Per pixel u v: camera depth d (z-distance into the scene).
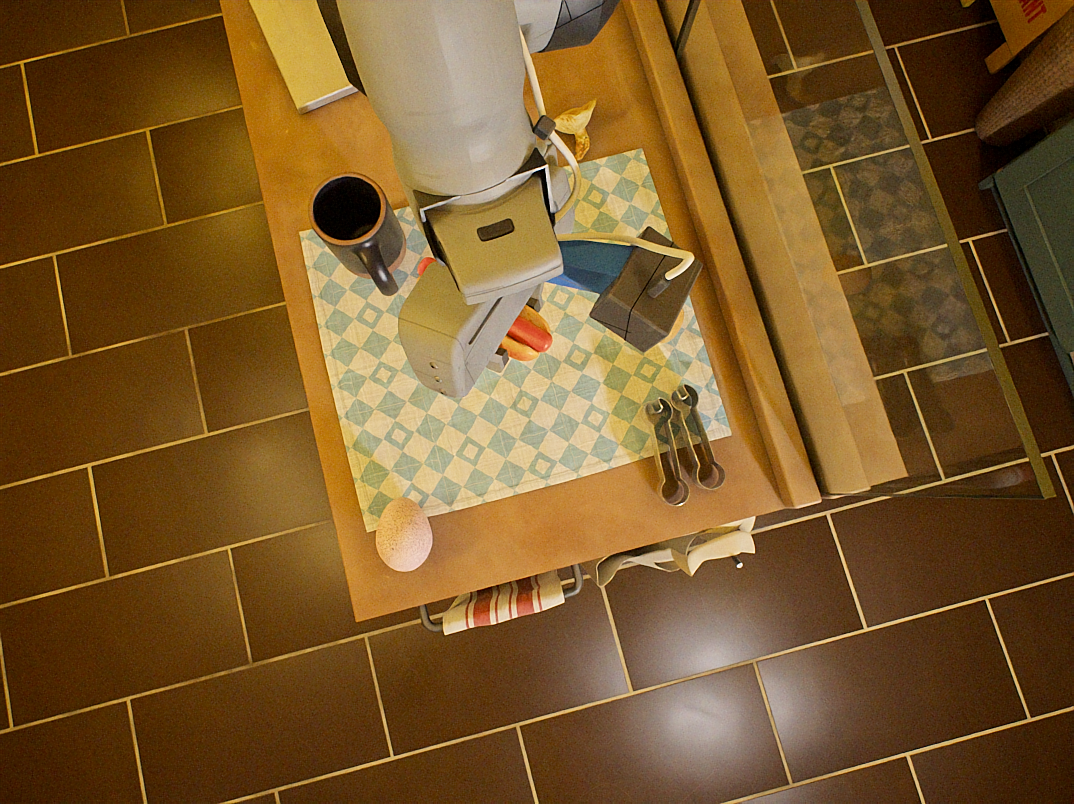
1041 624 1.529
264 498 1.592
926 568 1.550
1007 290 1.646
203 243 1.688
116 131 1.737
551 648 1.533
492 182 0.351
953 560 1.552
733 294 0.693
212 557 1.572
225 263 1.680
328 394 0.713
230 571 1.567
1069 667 1.514
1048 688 1.508
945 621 1.532
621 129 0.754
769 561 1.556
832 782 1.484
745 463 0.697
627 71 0.765
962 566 1.550
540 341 0.514
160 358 1.645
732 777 1.488
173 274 1.677
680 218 0.738
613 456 0.698
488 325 0.447
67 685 1.533
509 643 1.536
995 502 1.570
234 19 0.780
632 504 0.692
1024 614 1.532
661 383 0.708
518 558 0.685
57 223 1.701
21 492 1.600
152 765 1.506
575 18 0.368
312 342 0.722
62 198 1.711
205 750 1.509
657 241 0.399
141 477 1.602
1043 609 1.533
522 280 0.359
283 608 1.553
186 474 1.602
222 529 1.582
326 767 1.501
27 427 1.624
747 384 0.699
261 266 1.678
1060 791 1.476
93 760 1.509
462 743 1.505
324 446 0.705
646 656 1.528
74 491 1.599
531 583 0.902
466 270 0.355
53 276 1.680
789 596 1.544
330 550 1.572
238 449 1.610
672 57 0.734
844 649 1.525
